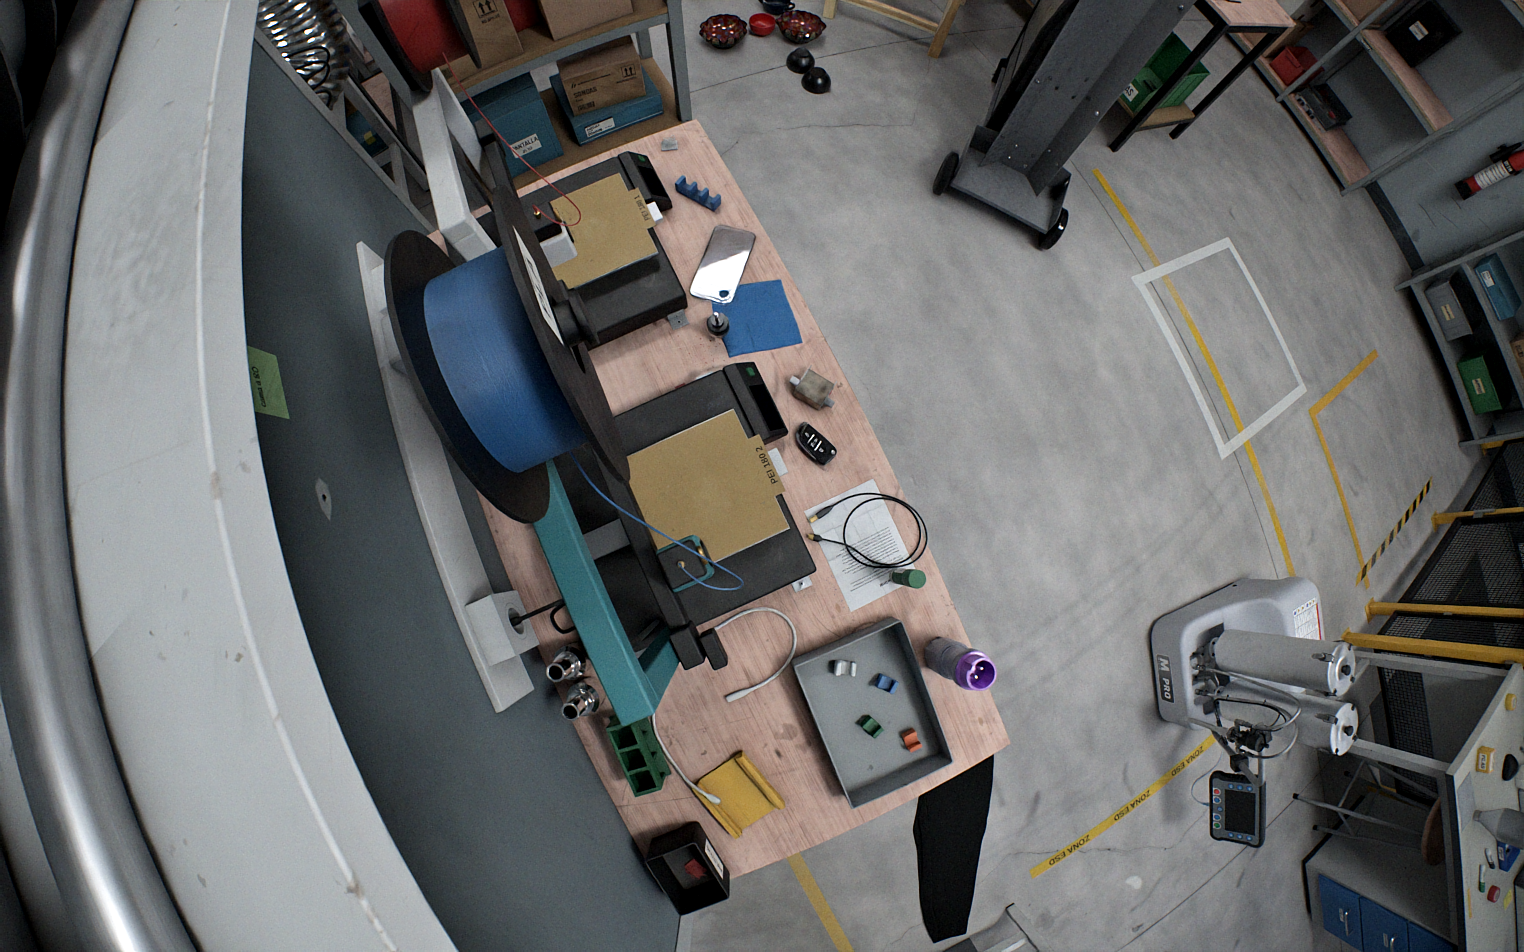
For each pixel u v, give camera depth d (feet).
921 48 6.500
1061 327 5.810
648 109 4.723
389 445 1.961
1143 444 5.605
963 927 4.716
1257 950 4.453
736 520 2.357
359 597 1.413
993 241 5.969
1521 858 2.213
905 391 5.663
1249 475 5.561
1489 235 4.536
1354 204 6.458
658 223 2.687
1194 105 6.581
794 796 2.462
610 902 1.849
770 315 2.826
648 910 2.098
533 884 1.476
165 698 0.256
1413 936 2.747
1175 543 5.426
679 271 2.866
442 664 1.698
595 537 2.411
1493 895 2.127
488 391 0.804
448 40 1.238
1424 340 6.030
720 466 2.391
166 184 0.323
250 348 1.251
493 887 1.288
